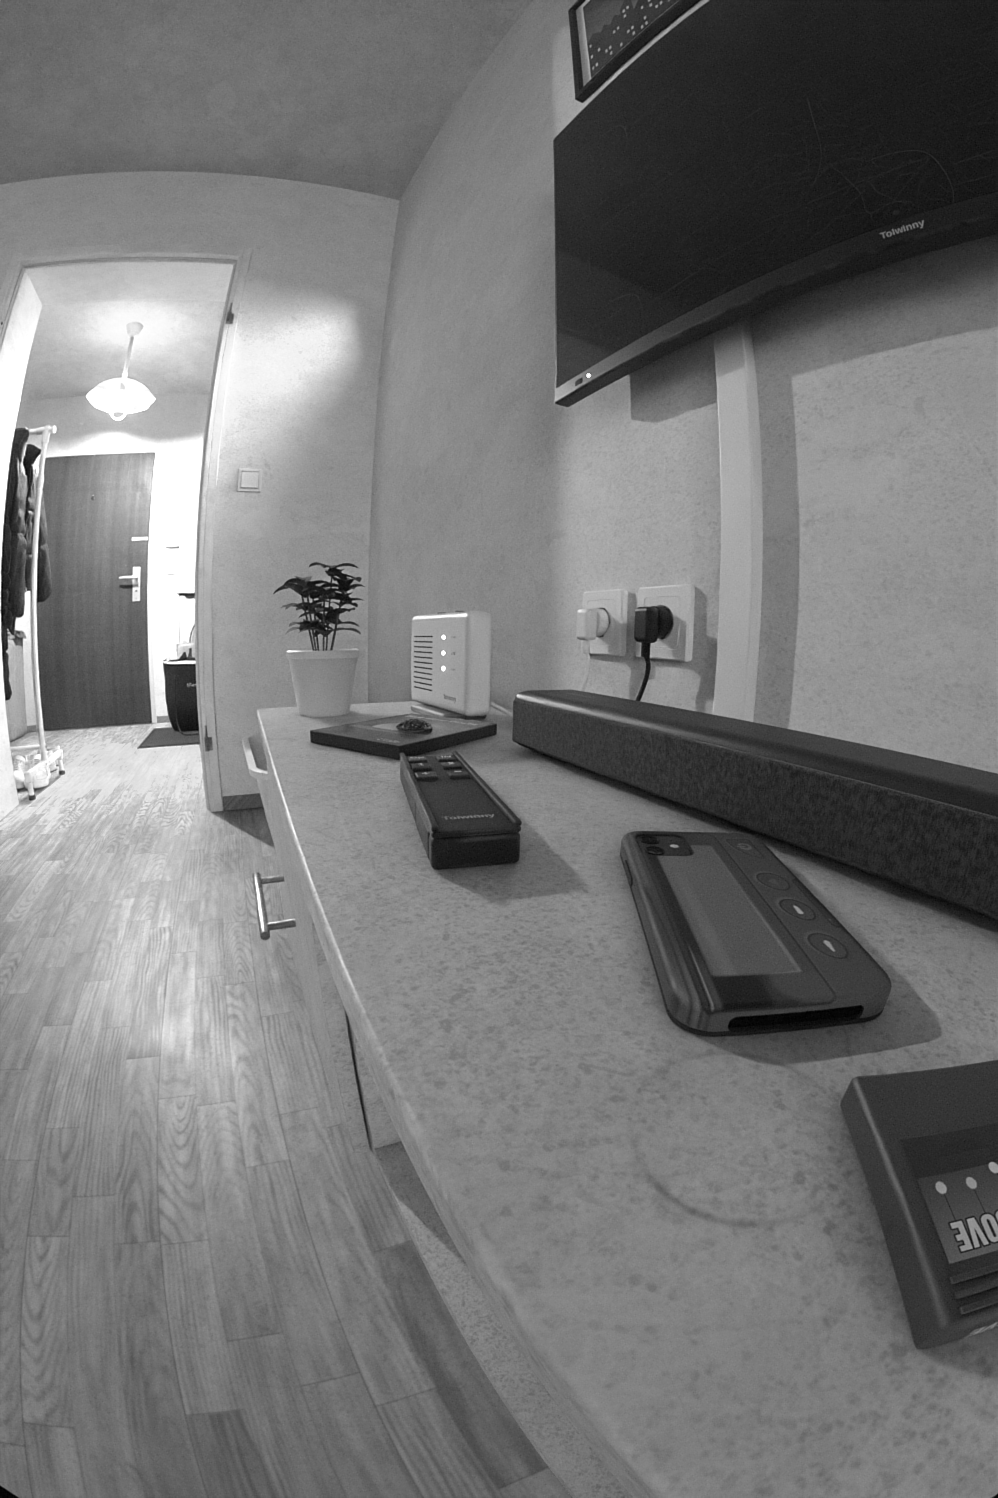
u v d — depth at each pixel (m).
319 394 1.523
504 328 0.822
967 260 0.199
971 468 0.261
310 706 0.729
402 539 1.393
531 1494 0.121
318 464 1.582
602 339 0.513
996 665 0.271
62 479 2.638
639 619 0.554
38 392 2.302
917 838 0.198
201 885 1.112
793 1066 0.120
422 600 1.270
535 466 0.779
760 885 0.213
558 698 0.478
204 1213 0.362
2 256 0.800
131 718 3.227
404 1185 0.387
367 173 1.246
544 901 0.227
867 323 0.297
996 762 0.276
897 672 0.344
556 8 0.446
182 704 2.943
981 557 0.270
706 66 0.251
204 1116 0.496
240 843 1.382
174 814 1.566
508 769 0.462
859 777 0.231
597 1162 0.096
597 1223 0.079
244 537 1.522
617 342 0.492
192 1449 0.110
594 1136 0.104
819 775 0.247
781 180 0.261
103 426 2.708
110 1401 0.122
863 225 0.222
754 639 0.458
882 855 0.215
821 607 0.400
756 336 0.398
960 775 0.206
